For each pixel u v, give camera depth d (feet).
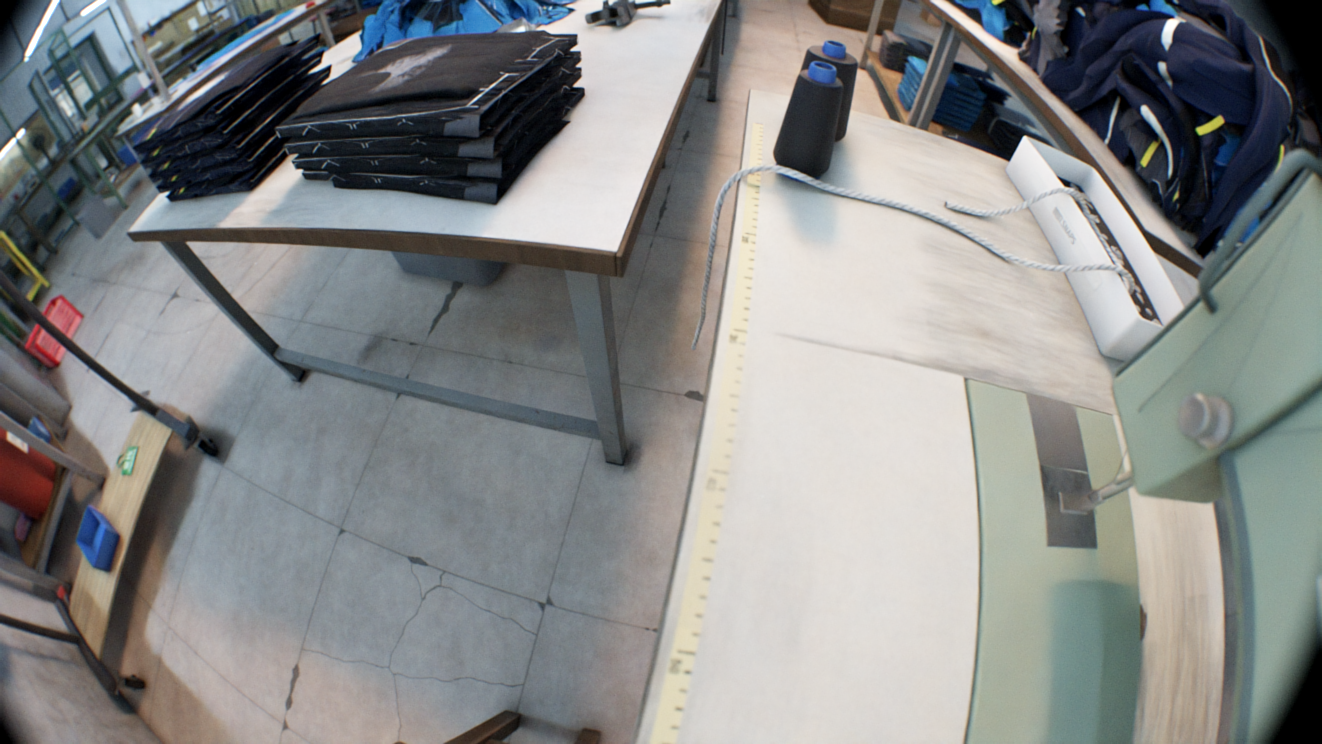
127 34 8.348
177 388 3.742
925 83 4.594
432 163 1.452
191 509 3.014
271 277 4.593
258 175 1.699
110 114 5.761
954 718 0.545
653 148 1.643
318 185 1.653
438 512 3.174
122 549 2.277
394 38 2.385
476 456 3.416
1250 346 0.232
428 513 3.167
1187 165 1.177
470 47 1.565
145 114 4.168
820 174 1.236
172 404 3.627
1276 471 0.172
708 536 0.754
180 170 1.561
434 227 1.426
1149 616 0.551
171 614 2.438
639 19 2.665
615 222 1.406
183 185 1.689
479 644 2.684
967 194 1.307
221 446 3.386
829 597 0.690
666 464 3.386
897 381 0.910
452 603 2.825
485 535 3.096
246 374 3.833
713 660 0.645
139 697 1.876
